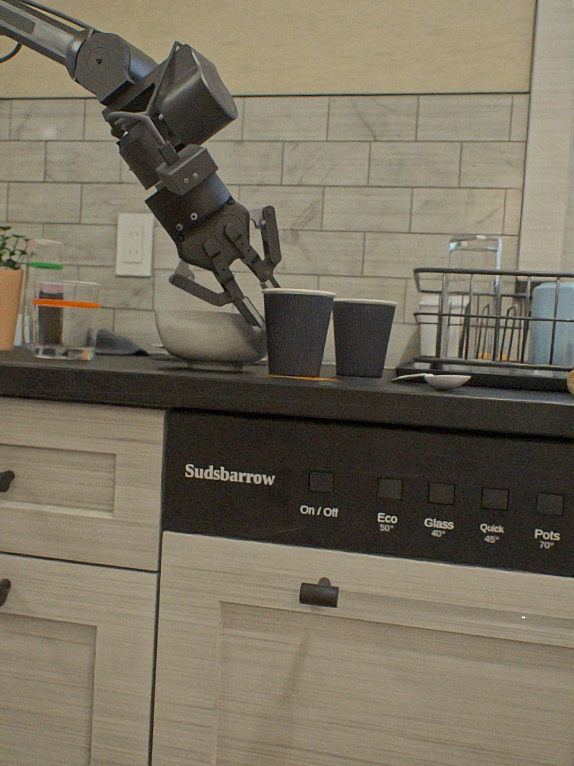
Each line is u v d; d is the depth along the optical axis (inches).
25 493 29.62
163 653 28.43
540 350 32.62
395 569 26.44
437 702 26.61
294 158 50.40
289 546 27.26
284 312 28.94
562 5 46.14
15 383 28.19
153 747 28.69
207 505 27.80
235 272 51.62
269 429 27.18
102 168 53.31
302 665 27.59
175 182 24.54
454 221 48.40
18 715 30.16
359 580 26.73
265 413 26.30
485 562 25.78
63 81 53.97
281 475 27.16
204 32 51.63
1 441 29.43
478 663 26.25
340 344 32.94
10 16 29.06
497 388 30.74
